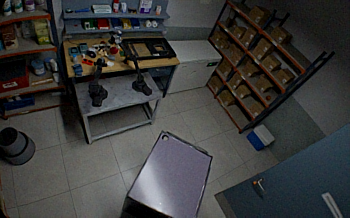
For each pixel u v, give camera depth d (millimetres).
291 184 1454
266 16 2575
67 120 2534
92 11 2071
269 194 1679
